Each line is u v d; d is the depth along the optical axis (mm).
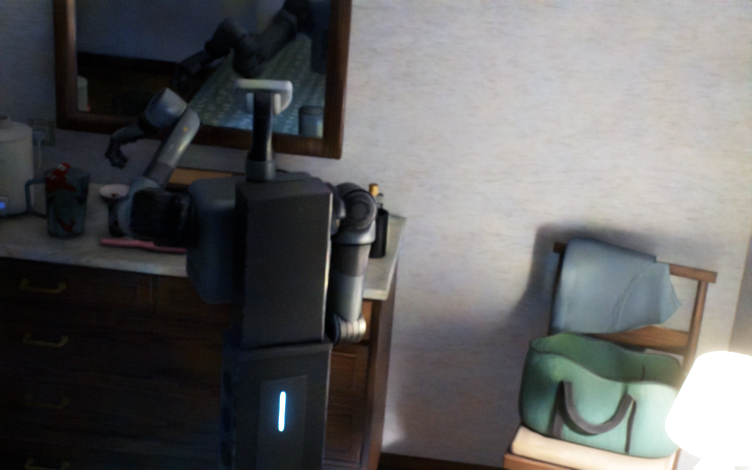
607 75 3694
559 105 3741
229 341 2933
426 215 3911
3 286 3590
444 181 3865
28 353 3663
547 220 3872
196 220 2927
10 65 3891
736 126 3706
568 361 3546
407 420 4174
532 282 3950
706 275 3677
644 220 3838
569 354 3739
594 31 3653
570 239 3771
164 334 3588
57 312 3606
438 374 4101
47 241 3582
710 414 2961
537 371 3580
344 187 3095
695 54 3645
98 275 3550
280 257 2845
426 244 3945
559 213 3860
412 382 4122
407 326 4053
